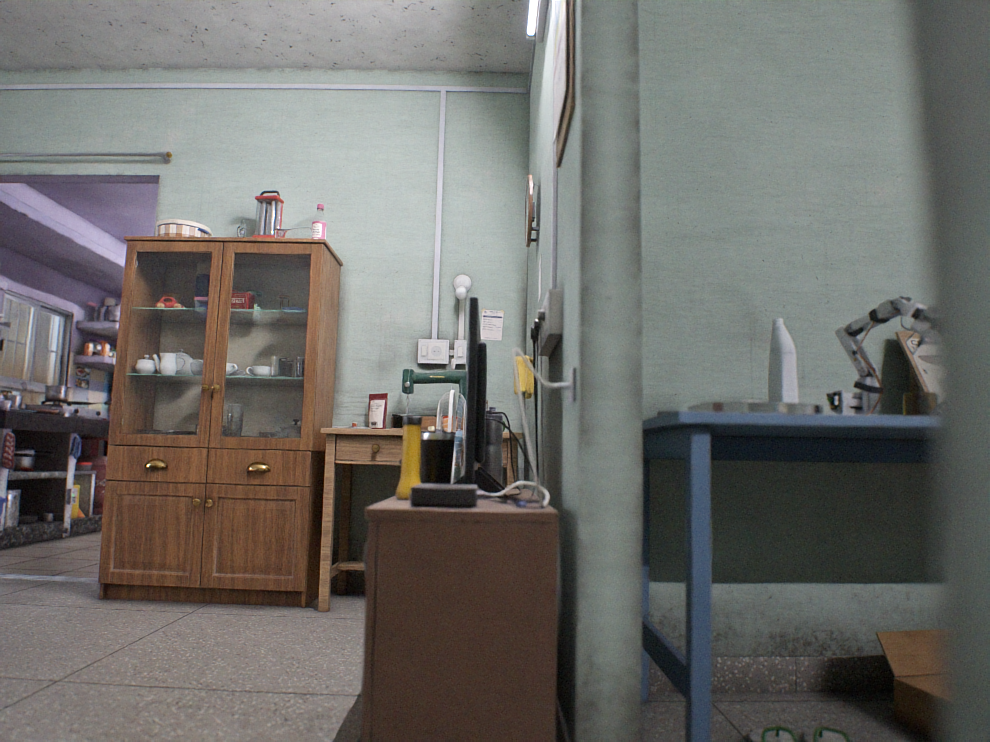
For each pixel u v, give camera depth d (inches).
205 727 62.93
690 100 85.62
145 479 116.71
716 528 79.02
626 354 53.16
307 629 100.86
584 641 50.45
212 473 116.95
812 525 79.14
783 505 79.40
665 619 77.69
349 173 139.50
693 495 54.73
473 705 50.93
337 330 135.43
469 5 121.20
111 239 256.74
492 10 122.50
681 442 59.43
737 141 85.03
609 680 50.11
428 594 51.93
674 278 82.72
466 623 51.68
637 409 52.63
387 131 140.71
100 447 224.49
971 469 9.54
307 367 119.38
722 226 83.60
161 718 64.52
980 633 9.20
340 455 115.89
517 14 123.52
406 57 137.94
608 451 52.22
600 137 55.37
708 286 82.63
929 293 10.61
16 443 192.51
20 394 198.56
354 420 133.26
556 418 71.07
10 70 141.95
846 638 77.55
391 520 52.60
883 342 81.95
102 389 252.76
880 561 78.68
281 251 121.95
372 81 142.06
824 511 79.35
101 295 251.18
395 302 136.25
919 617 77.87
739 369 81.37
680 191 84.12
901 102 85.90
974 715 9.21
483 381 68.68
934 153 10.50
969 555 9.51
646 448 72.65
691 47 86.52
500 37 130.56
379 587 51.96
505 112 141.46
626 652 50.37
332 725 64.82
